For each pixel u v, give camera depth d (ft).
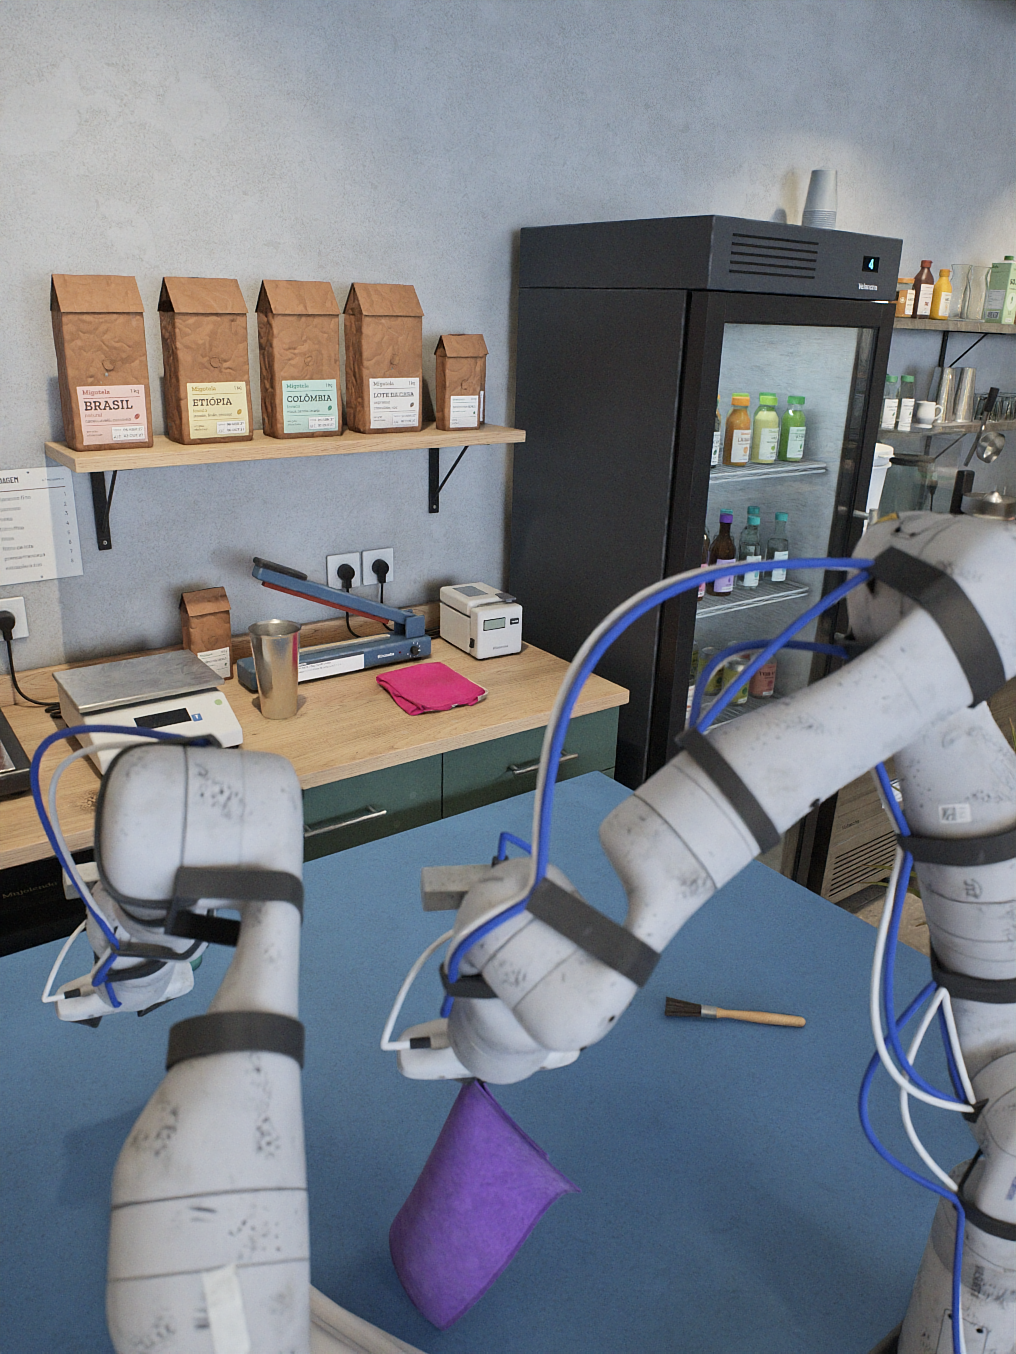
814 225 8.626
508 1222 2.735
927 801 2.029
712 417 6.260
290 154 6.289
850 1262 3.141
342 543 7.392
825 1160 3.537
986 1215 2.282
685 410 6.258
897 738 1.734
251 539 6.958
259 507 6.920
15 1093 3.715
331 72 6.273
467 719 6.271
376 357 6.475
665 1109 3.759
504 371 7.760
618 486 6.905
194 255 6.142
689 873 1.685
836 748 1.704
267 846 1.737
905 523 1.879
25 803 5.059
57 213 5.622
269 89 6.086
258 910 1.703
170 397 5.971
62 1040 3.999
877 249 6.723
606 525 7.086
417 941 4.724
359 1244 3.165
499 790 6.495
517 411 7.688
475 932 1.680
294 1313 1.409
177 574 6.720
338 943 4.689
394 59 6.483
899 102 9.457
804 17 8.429
